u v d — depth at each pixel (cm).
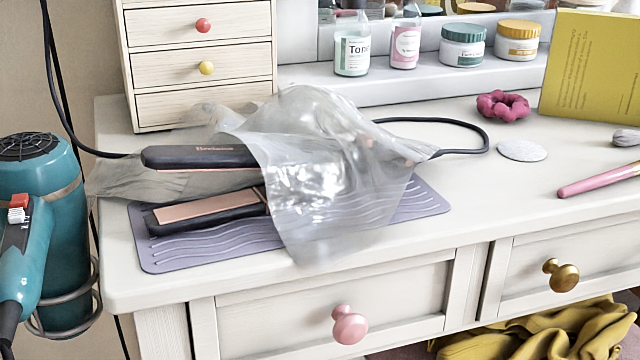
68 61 81.7
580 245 64.5
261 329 55.0
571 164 65.6
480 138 71.2
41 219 48.0
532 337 76.5
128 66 66.1
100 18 80.5
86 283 58.0
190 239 51.3
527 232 56.9
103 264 48.5
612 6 107.5
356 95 77.6
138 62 66.2
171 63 67.5
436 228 53.9
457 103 81.1
